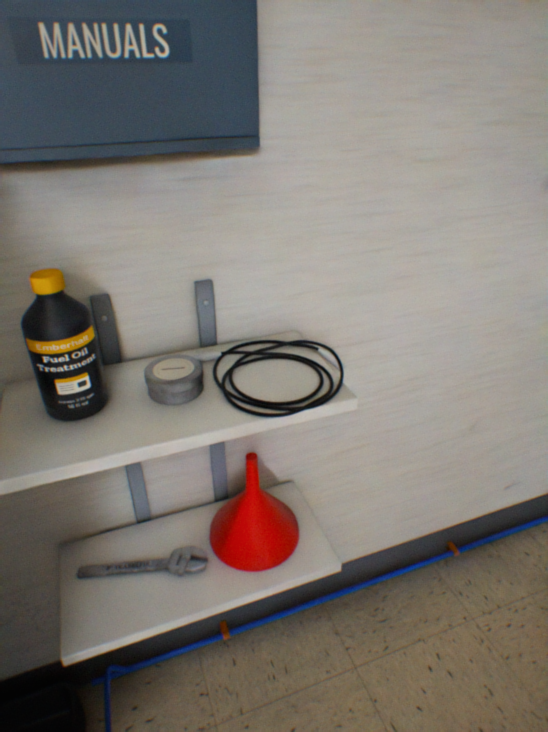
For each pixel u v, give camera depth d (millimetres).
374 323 859
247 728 973
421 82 684
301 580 781
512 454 1206
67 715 983
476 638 1120
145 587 765
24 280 627
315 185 702
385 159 720
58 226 611
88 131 500
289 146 663
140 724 980
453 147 749
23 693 994
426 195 773
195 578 778
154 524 869
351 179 716
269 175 672
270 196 686
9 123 474
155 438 568
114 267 658
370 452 1018
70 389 570
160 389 610
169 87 506
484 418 1098
